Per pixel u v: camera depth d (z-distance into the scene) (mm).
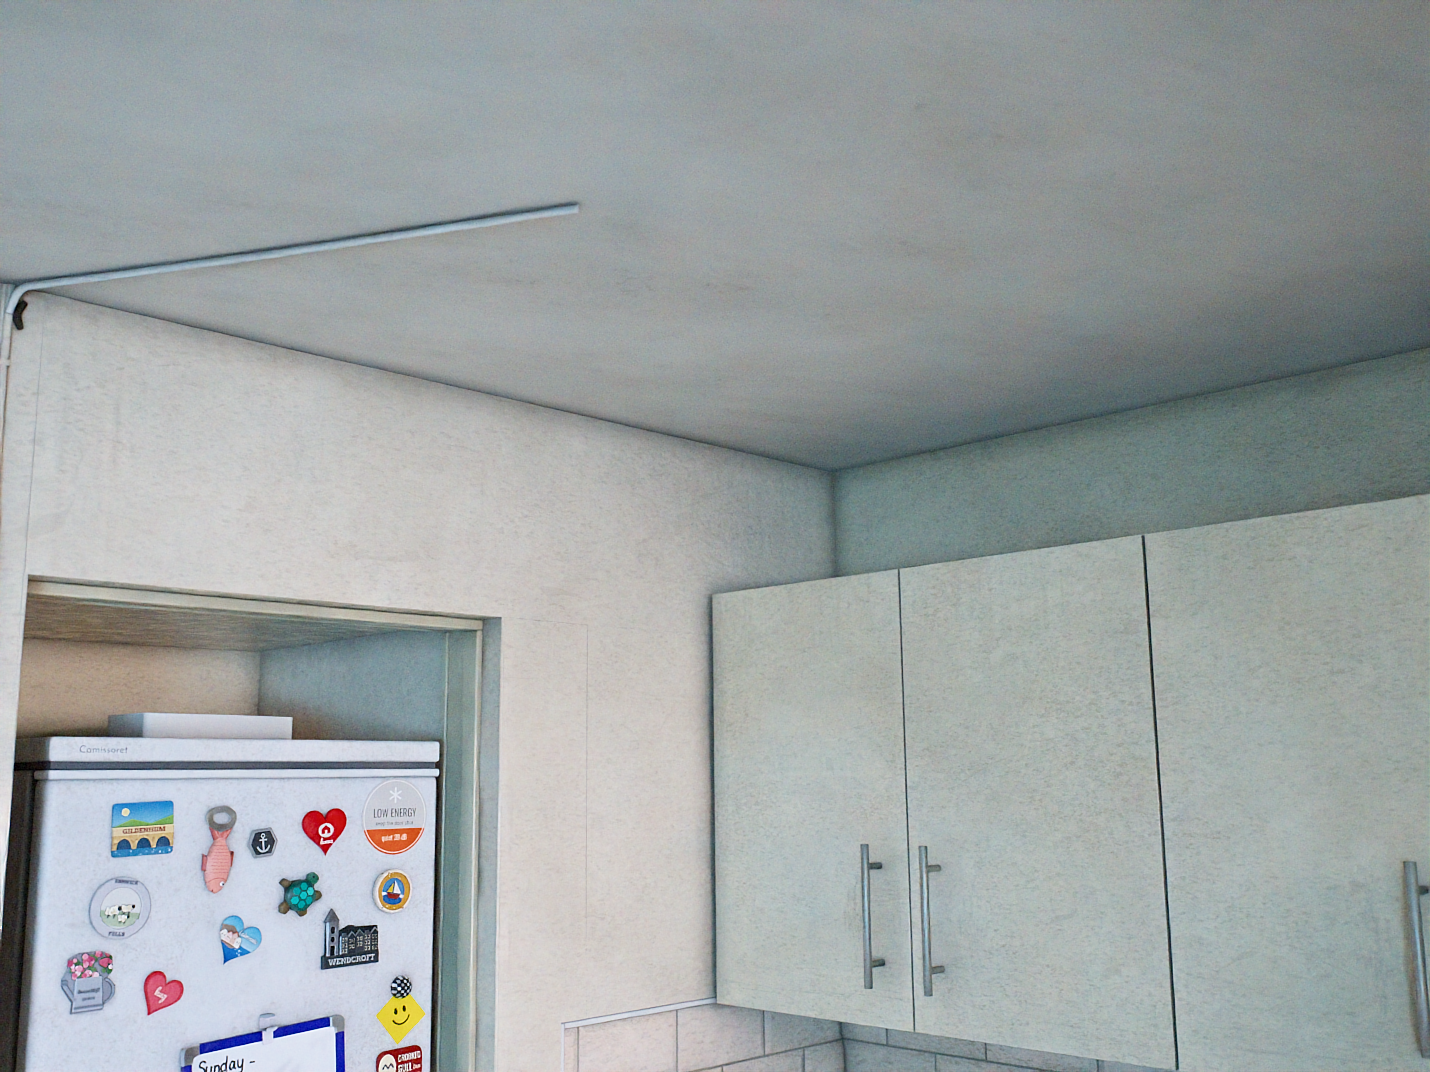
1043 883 1811
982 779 1895
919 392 2062
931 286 1615
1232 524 1685
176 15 1026
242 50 1076
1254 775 1631
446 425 1982
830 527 2571
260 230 1429
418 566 1917
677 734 2226
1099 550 1809
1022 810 1845
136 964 1655
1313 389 1975
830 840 2070
